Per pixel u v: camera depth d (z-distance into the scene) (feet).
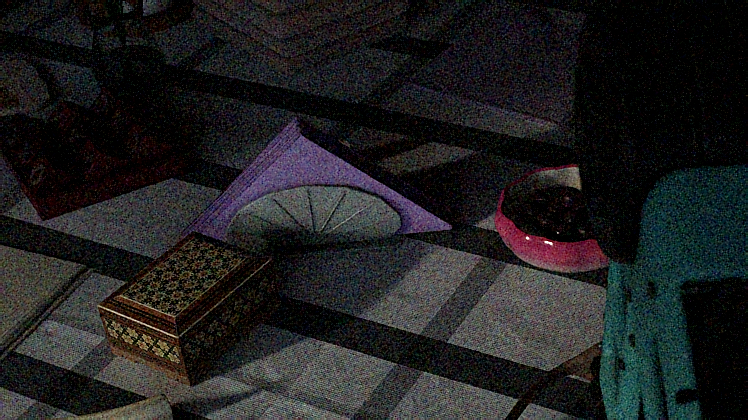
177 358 3.428
